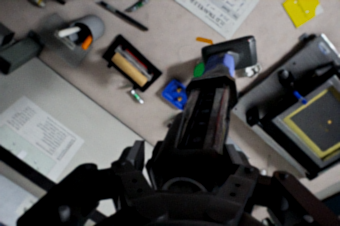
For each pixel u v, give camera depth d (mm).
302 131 767
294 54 701
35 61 853
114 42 777
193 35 733
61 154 719
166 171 182
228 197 114
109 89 881
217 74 314
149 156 950
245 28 699
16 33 824
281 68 717
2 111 674
